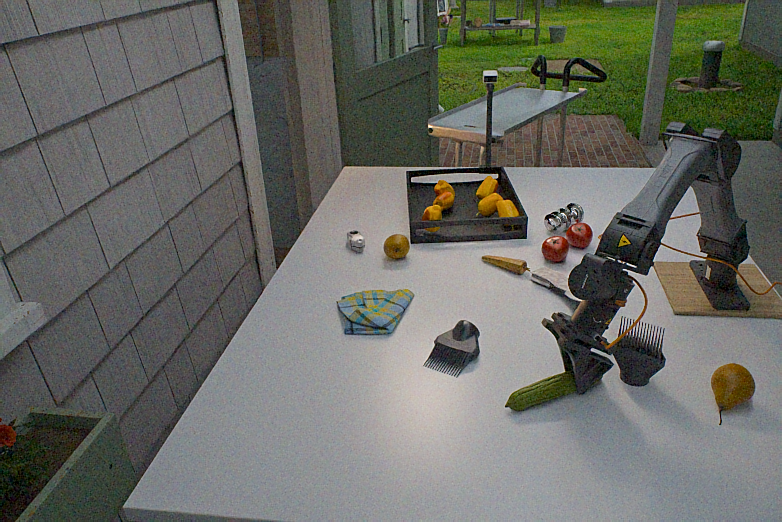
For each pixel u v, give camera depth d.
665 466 0.936
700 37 9.537
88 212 1.269
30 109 1.093
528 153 5.001
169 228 1.579
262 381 1.160
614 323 1.277
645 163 4.670
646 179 1.983
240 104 1.912
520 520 0.862
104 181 1.298
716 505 0.870
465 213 1.787
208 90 1.747
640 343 1.088
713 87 6.592
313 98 2.993
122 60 1.352
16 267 1.082
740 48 8.545
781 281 3.078
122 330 1.377
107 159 1.310
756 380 1.100
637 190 1.905
